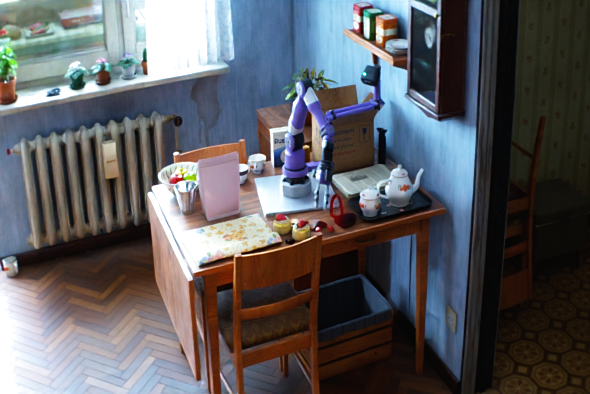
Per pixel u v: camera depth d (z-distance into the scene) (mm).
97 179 4882
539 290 4410
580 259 4673
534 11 4355
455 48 3187
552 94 4592
